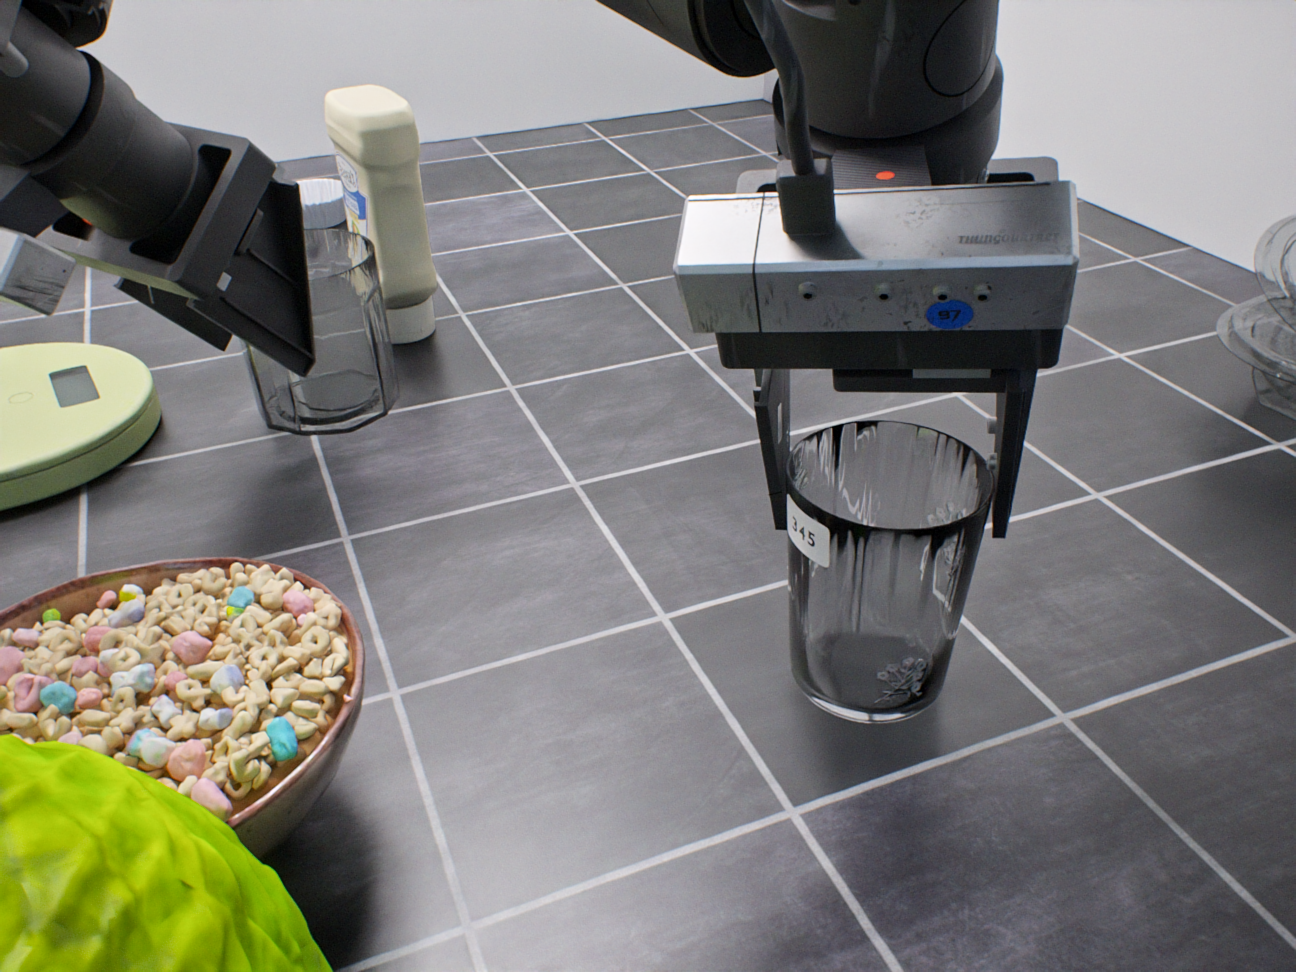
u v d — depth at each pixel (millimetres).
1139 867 366
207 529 540
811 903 357
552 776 404
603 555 515
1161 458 574
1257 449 579
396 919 356
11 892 171
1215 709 425
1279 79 722
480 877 368
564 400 642
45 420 585
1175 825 380
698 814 388
